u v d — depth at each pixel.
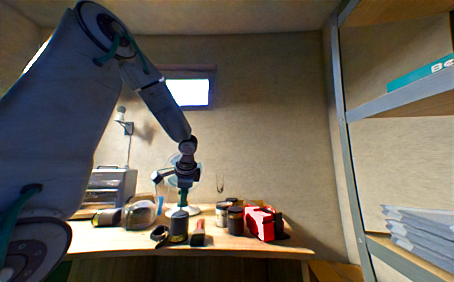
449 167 0.567
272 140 1.126
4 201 0.144
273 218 0.593
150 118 1.186
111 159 1.141
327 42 1.186
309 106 1.160
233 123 1.157
